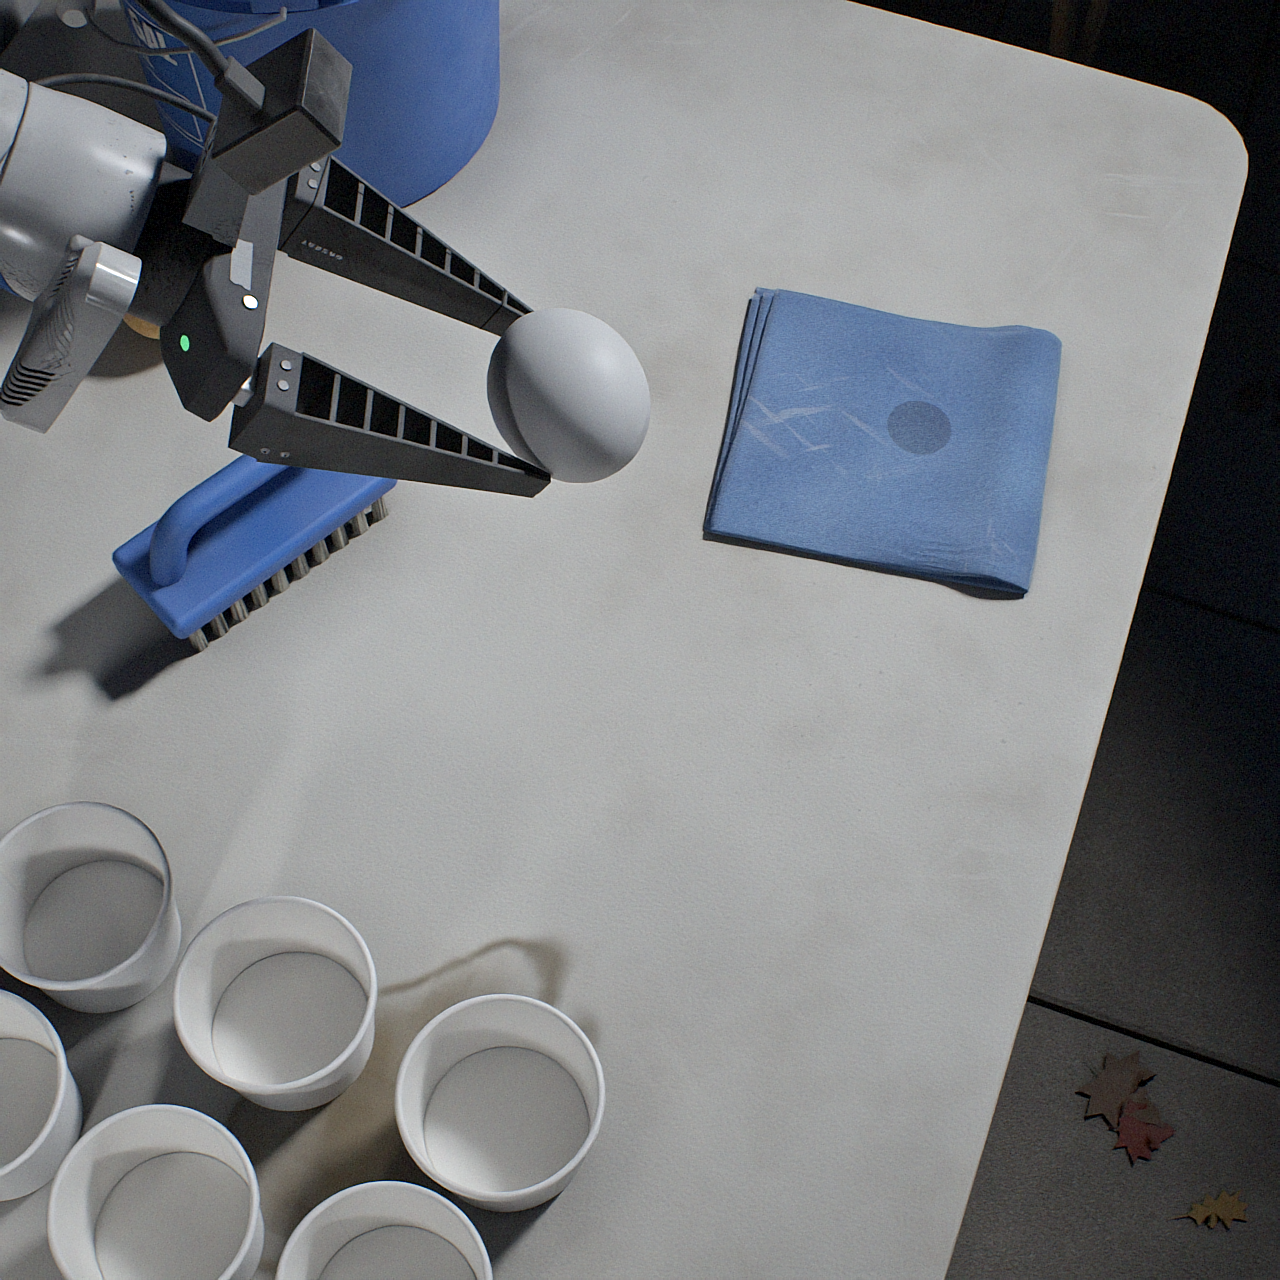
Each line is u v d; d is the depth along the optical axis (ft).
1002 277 3.641
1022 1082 5.387
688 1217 2.816
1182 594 6.139
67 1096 2.760
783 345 3.527
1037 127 3.823
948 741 3.183
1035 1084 5.384
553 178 3.744
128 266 2.097
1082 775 3.157
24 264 2.196
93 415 3.475
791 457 3.416
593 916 3.036
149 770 3.146
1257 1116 5.339
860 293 3.618
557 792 3.135
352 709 3.202
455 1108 2.861
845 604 3.303
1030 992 5.513
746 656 3.254
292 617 3.282
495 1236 2.801
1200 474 6.347
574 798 3.130
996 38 7.294
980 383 3.486
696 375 3.525
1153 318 3.600
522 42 3.918
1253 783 5.823
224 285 2.268
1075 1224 5.199
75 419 3.471
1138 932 5.595
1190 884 5.667
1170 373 3.540
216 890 3.050
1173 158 3.790
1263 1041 5.442
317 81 2.115
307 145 2.117
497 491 2.515
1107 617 3.296
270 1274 2.770
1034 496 3.369
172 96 2.471
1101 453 3.454
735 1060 2.929
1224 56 7.248
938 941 3.020
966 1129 2.880
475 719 3.195
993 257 3.663
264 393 2.265
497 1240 2.798
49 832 2.932
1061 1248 5.169
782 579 3.325
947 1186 2.840
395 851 3.084
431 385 3.510
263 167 2.144
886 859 3.085
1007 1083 5.385
